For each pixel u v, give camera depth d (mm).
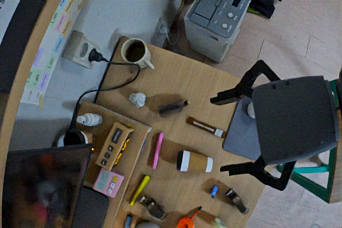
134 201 798
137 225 795
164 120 808
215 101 337
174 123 804
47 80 535
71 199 562
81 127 727
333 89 789
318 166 1429
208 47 1285
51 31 475
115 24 770
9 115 184
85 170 598
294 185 1444
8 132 189
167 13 1299
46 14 183
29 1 156
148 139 811
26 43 177
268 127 283
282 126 271
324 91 243
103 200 701
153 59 818
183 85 805
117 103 826
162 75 813
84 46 602
